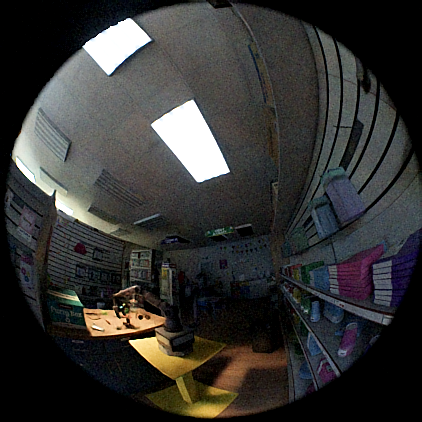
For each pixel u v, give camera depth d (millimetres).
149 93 762
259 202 2910
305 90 293
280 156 731
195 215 3259
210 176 1940
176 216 3233
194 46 366
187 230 4224
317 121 439
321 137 484
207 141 1377
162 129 1145
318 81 205
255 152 1633
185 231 4304
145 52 296
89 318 312
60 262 865
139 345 332
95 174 1520
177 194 2399
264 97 495
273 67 232
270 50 148
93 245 1852
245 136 1398
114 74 376
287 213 1593
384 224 138
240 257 5752
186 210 2990
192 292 5145
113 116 838
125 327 466
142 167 1675
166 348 356
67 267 997
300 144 622
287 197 1211
